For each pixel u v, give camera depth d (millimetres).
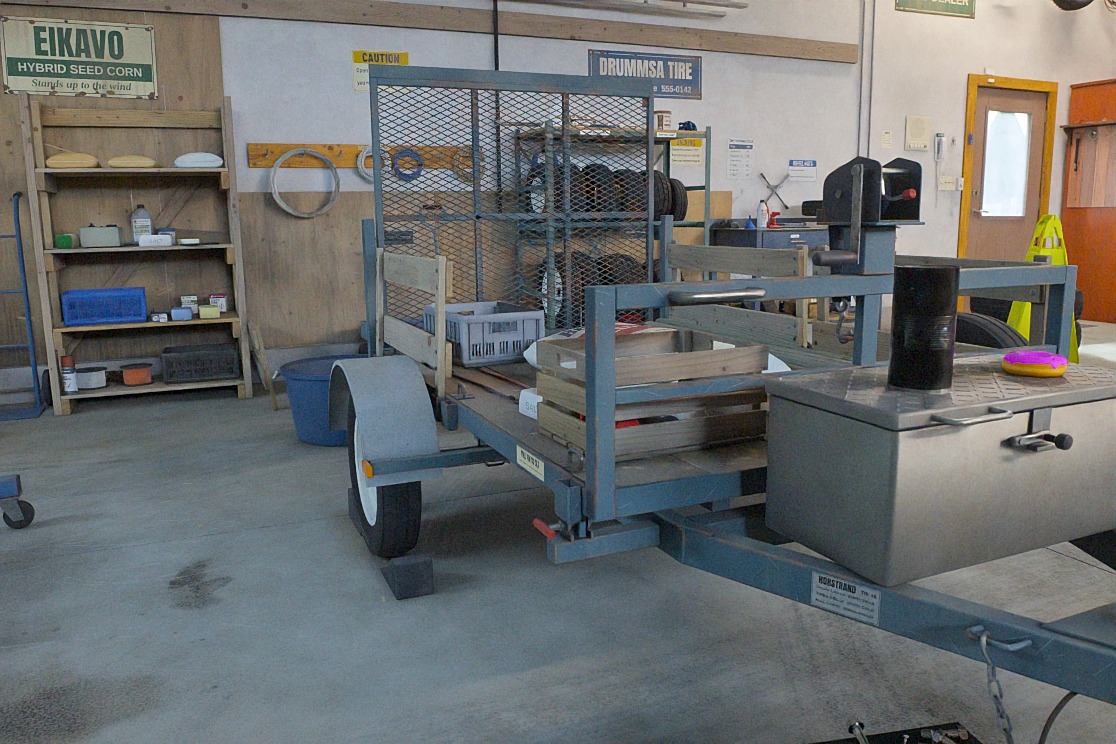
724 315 3119
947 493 1272
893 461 1221
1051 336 1902
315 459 3451
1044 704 1645
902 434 1214
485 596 2180
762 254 2865
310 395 3579
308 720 1639
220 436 3837
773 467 1479
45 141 4459
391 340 2877
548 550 1549
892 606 1266
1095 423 1392
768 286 1534
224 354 4628
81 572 2344
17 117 4388
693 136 5368
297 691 1742
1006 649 1112
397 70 3020
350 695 1727
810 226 5989
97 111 4501
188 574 2330
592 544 1550
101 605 2139
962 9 6841
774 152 6333
